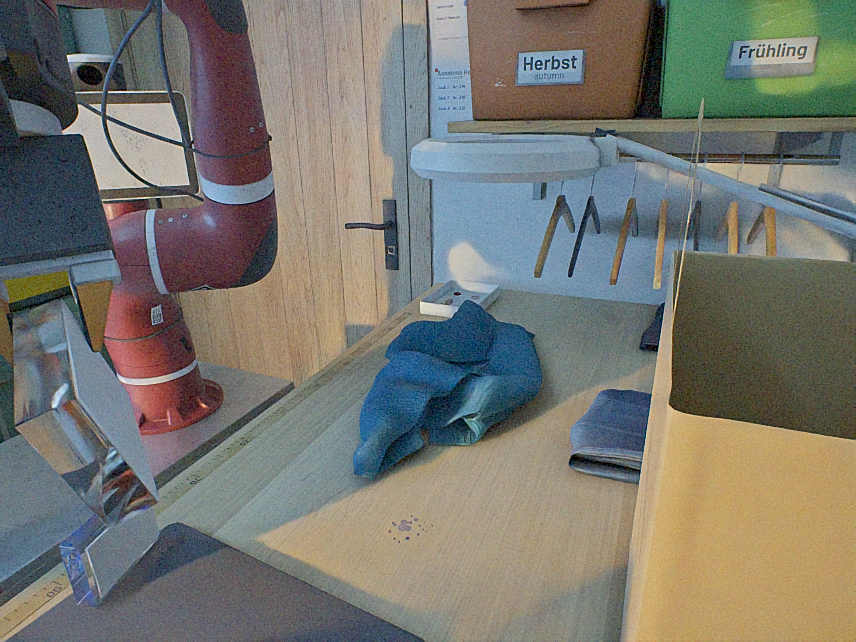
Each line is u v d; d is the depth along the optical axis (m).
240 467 0.779
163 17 1.689
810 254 1.253
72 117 0.329
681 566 0.261
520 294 1.475
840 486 0.222
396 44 1.448
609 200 1.378
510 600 0.560
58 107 0.315
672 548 0.259
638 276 1.413
